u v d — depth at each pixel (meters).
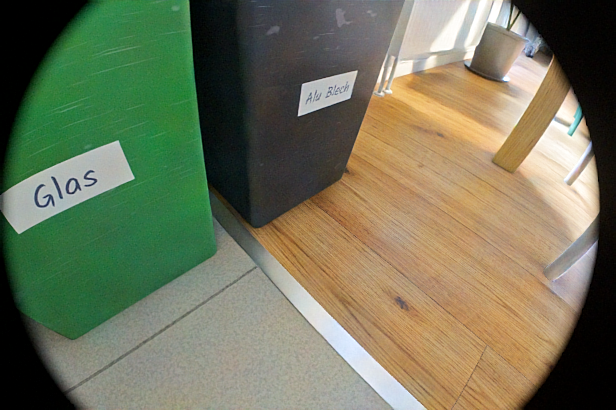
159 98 0.185
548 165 0.686
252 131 0.277
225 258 0.383
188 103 0.204
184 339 0.302
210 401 0.261
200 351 0.295
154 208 0.249
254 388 0.275
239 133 0.290
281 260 0.390
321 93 0.311
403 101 0.841
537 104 0.508
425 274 0.397
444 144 0.677
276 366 0.293
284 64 0.245
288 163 0.361
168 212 0.265
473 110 0.875
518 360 0.311
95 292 0.259
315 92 0.302
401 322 0.342
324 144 0.395
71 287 0.231
